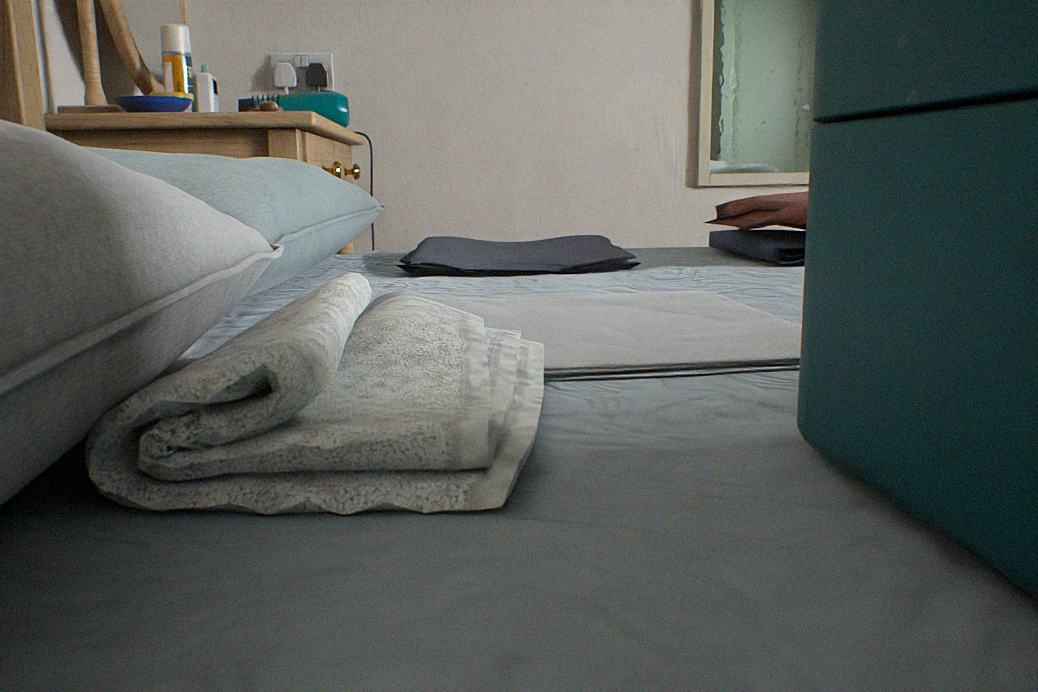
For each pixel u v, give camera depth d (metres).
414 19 2.065
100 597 0.212
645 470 0.300
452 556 0.230
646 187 2.189
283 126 1.254
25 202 0.226
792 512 0.256
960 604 0.202
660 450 0.323
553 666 0.180
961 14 0.207
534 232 2.186
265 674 0.176
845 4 0.260
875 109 0.246
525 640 0.191
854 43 0.256
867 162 0.251
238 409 0.274
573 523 0.248
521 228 2.181
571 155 2.158
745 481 0.281
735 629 0.196
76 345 0.221
